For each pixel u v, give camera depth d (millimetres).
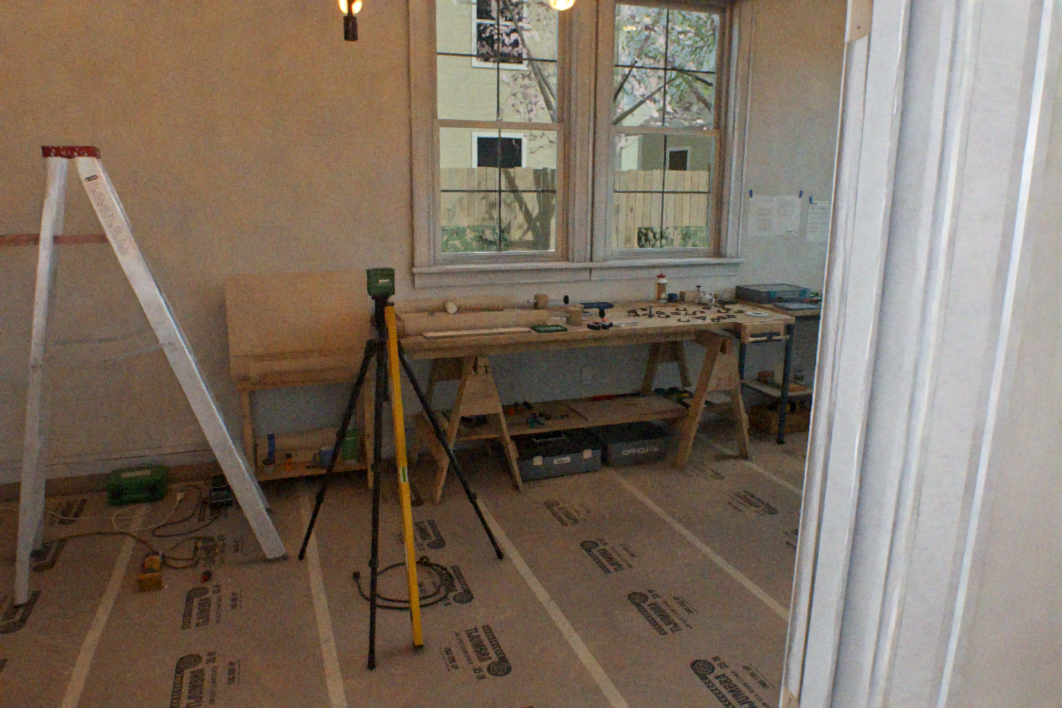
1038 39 588
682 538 3428
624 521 3597
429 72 4007
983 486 673
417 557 3231
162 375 3870
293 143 3849
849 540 715
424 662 2520
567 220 4548
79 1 3386
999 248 621
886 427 668
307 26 3750
